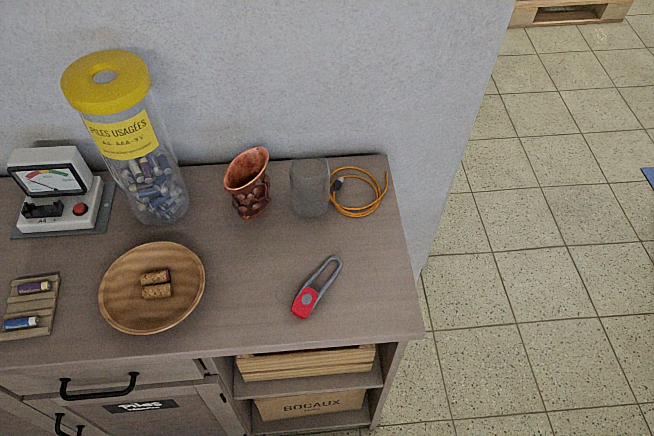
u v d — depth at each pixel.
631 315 1.763
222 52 0.818
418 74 0.891
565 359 1.668
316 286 0.842
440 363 1.658
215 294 0.833
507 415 1.562
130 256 0.836
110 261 0.870
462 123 1.003
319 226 0.915
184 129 0.950
